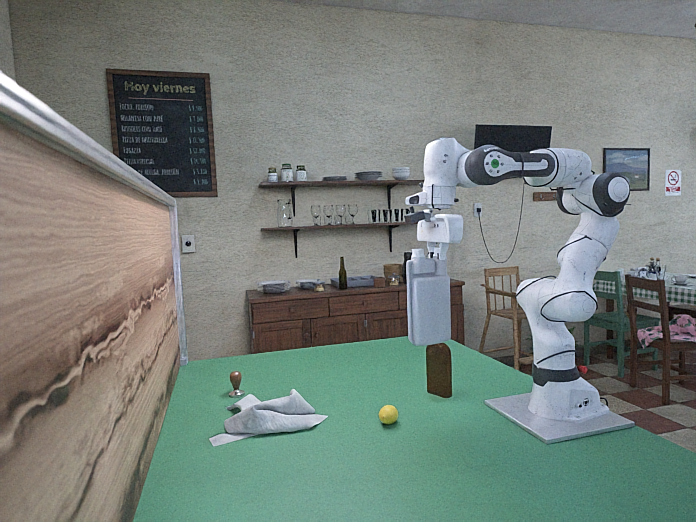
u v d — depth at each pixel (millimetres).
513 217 3993
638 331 3402
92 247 766
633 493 941
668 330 3072
